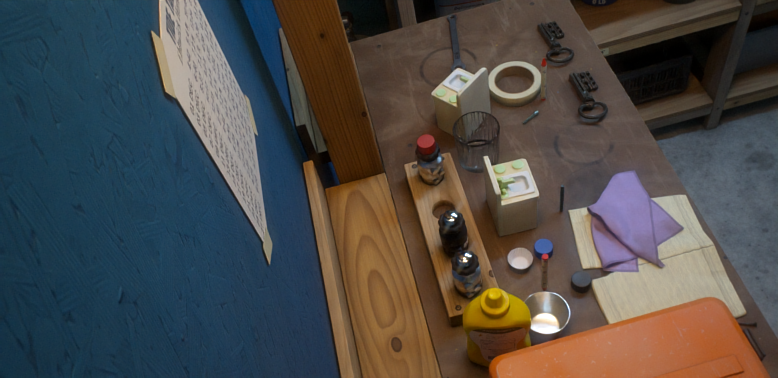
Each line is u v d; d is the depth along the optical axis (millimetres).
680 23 1922
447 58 1498
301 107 1363
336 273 1158
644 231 1159
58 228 310
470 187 1286
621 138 1290
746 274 2009
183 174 524
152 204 439
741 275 2010
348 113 1206
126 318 355
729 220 2120
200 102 630
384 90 1476
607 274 1134
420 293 1176
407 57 1523
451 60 1492
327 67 1117
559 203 1231
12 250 270
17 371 251
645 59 2363
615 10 1990
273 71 1251
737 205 2145
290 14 1025
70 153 343
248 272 643
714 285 1085
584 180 1250
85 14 415
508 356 940
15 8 328
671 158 2290
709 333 908
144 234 411
